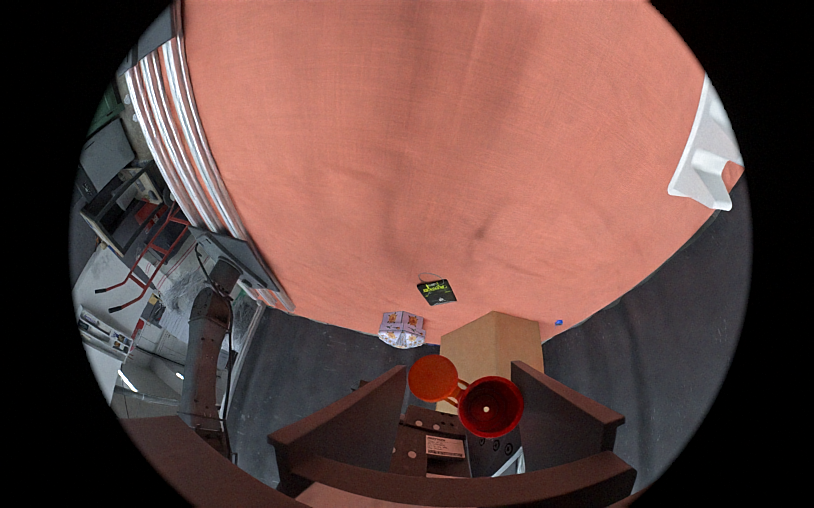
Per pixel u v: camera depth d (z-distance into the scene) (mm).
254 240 346
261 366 522
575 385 393
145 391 1873
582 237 240
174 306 788
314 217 280
